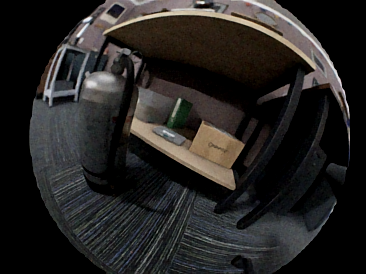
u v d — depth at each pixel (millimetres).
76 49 310
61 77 493
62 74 484
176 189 457
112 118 192
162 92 1004
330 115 158
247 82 620
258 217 281
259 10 387
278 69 296
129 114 237
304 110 346
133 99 225
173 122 692
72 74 673
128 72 139
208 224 326
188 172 629
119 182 299
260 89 602
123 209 251
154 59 874
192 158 430
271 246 204
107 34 363
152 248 173
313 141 179
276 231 303
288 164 321
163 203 354
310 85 504
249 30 190
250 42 249
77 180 218
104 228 154
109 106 174
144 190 371
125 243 149
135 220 238
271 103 602
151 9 752
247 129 839
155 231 233
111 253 92
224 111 870
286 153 364
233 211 432
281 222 375
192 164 384
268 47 218
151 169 510
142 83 1054
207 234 279
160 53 700
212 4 368
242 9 477
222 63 537
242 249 218
